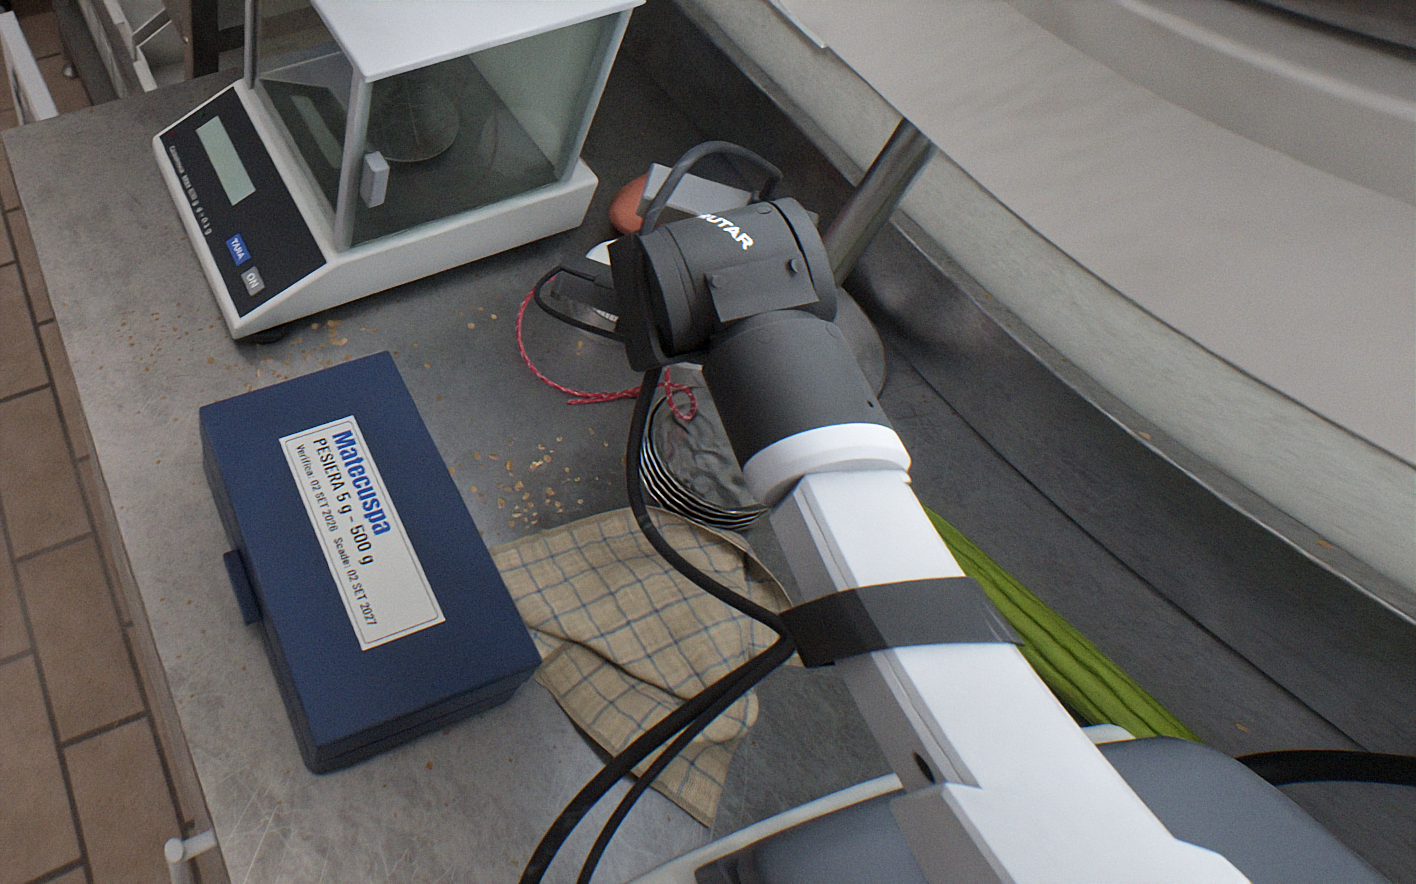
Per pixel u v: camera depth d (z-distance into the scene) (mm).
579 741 619
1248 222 287
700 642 633
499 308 824
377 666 580
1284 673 658
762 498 416
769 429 410
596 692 632
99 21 1594
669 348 474
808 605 380
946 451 735
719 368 439
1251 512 632
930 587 368
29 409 1738
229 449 669
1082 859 332
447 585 609
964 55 333
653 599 654
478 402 771
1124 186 300
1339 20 286
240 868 582
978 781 339
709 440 708
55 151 947
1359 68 282
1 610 1522
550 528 706
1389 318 275
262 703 638
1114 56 308
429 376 786
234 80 1002
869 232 672
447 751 617
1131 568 691
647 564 674
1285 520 631
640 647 639
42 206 905
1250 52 287
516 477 731
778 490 410
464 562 617
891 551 379
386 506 641
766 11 853
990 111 324
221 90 994
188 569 695
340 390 695
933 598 366
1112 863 332
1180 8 298
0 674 1463
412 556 620
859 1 360
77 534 1596
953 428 746
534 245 864
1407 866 628
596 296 609
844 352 423
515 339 805
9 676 1461
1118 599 680
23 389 1763
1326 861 479
